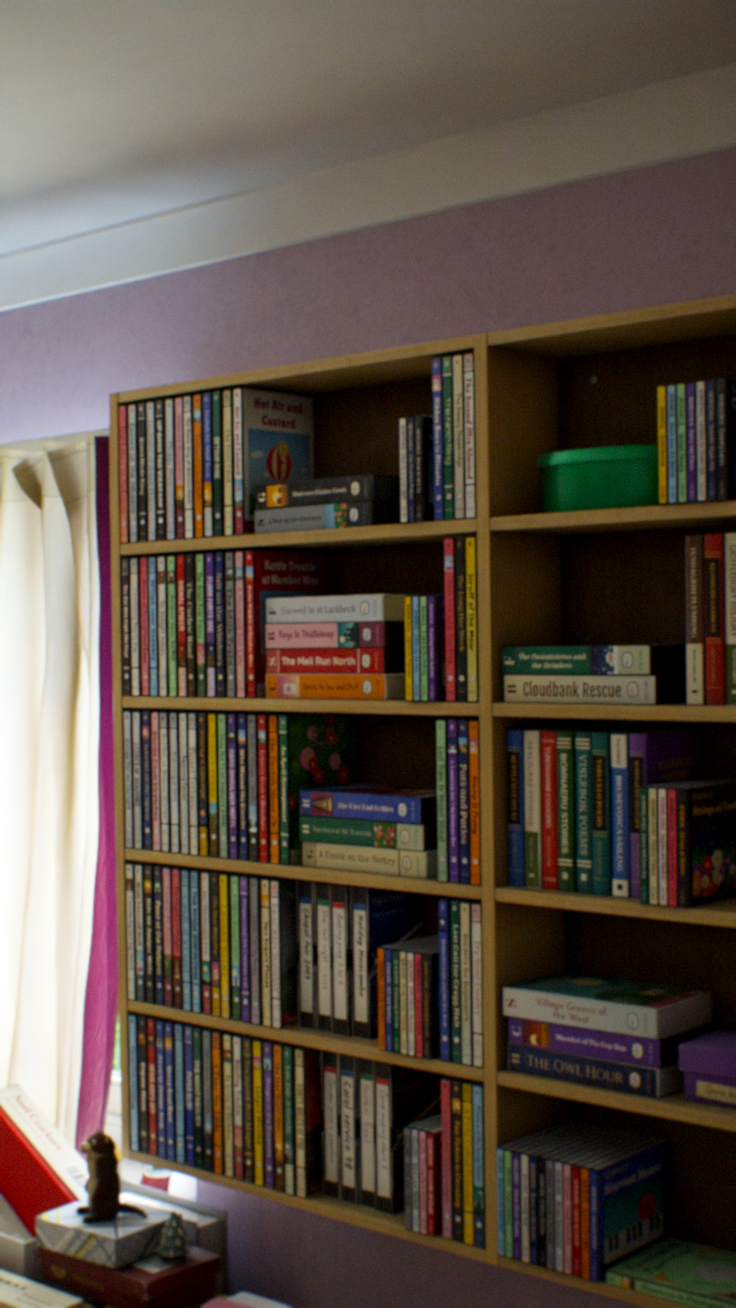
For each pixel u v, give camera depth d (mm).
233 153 2182
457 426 1981
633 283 1989
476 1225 1979
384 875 2071
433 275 2186
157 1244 2258
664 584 1962
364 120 2050
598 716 1859
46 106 1976
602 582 2018
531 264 2084
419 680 2018
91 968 2457
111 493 2384
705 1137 1937
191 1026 2298
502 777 1969
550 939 2038
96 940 2453
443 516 1998
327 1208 2136
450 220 2166
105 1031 2486
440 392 1998
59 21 1703
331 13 1694
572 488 1904
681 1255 1904
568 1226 1888
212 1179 2273
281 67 1854
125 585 2369
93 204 2426
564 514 1884
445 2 1669
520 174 2083
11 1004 2610
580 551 2037
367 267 2259
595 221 2022
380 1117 2104
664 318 1797
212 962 2266
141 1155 2367
